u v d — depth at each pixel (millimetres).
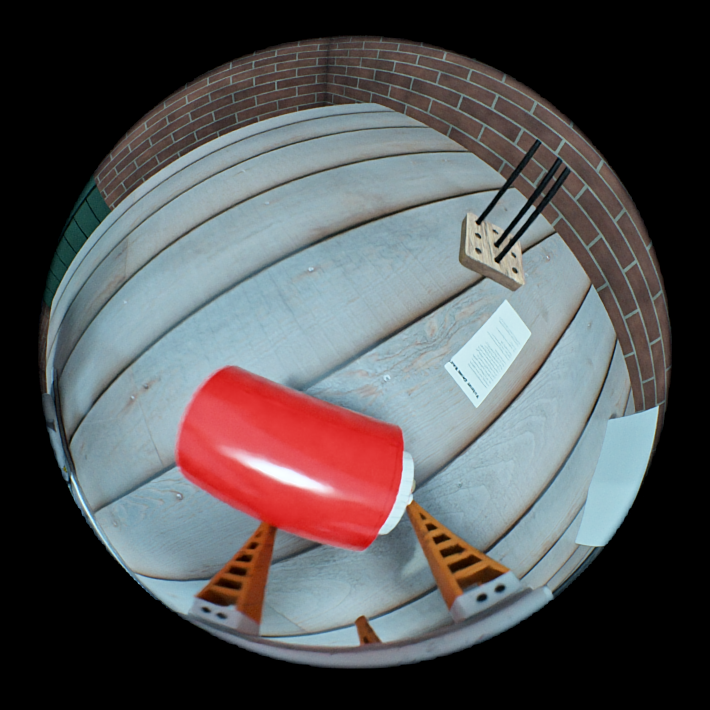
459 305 251
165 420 191
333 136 348
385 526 93
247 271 243
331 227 267
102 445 164
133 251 245
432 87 361
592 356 257
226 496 83
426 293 251
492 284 265
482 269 257
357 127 370
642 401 267
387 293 247
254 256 249
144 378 200
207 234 256
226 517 172
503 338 245
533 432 217
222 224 262
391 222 277
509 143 358
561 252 314
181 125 450
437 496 195
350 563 169
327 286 244
